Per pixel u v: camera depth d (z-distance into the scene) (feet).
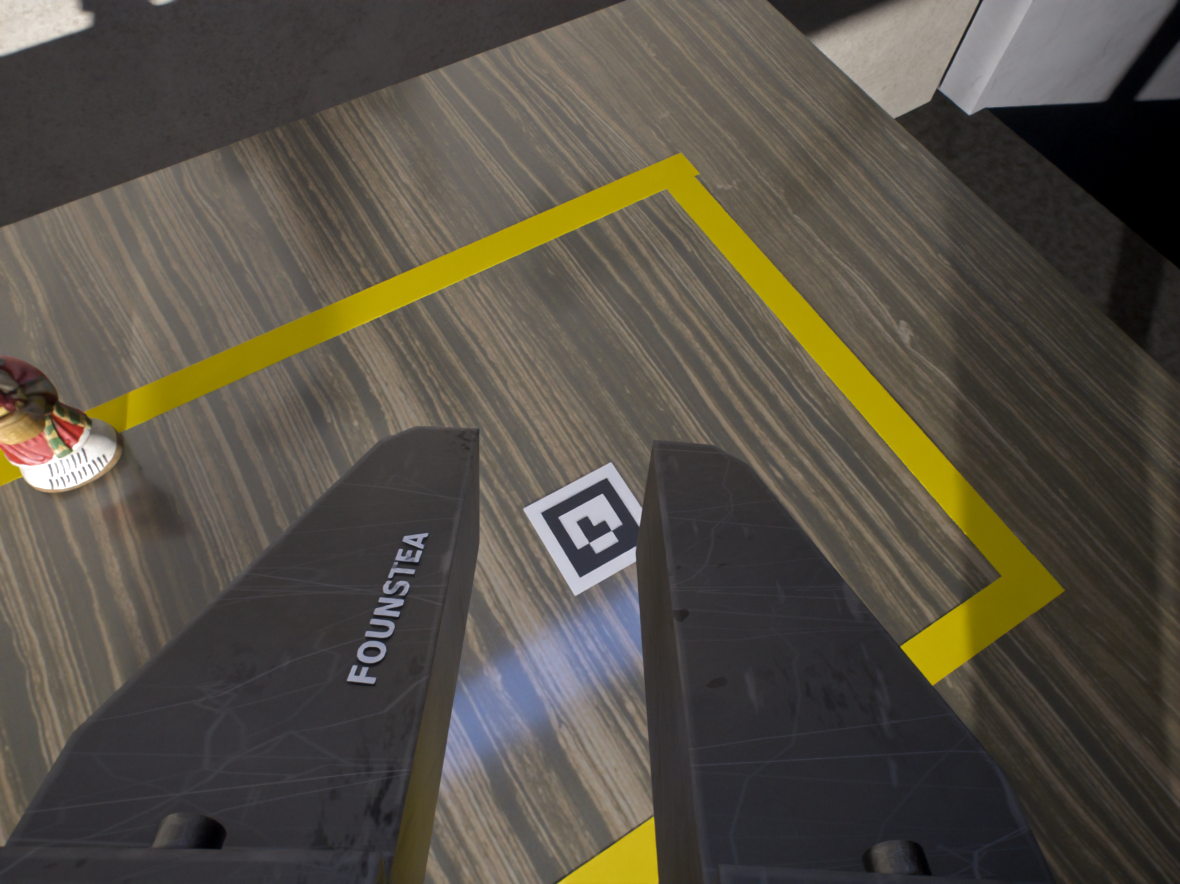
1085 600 1.675
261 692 0.275
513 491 1.745
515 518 1.716
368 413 1.821
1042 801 1.493
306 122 2.236
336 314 1.942
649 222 2.111
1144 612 1.667
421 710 0.274
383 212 2.096
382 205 2.106
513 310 1.966
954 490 1.780
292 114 3.132
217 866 0.207
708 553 0.351
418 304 1.964
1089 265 5.361
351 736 0.264
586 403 1.852
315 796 0.246
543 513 1.723
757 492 0.391
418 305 1.963
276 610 0.305
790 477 1.783
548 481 1.758
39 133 2.664
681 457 0.409
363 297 1.968
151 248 2.016
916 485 1.784
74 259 1.992
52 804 0.238
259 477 1.740
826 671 0.304
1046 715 1.565
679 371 1.901
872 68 5.226
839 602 0.334
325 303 1.957
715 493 0.387
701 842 0.244
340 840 0.235
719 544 0.357
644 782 1.485
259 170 2.148
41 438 1.568
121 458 1.749
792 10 4.327
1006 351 1.959
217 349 1.886
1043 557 1.716
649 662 0.378
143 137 2.871
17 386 1.453
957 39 5.548
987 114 6.003
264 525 1.690
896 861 0.225
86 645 1.565
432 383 1.863
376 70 3.189
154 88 2.759
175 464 1.747
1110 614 1.663
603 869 1.417
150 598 1.611
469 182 2.154
